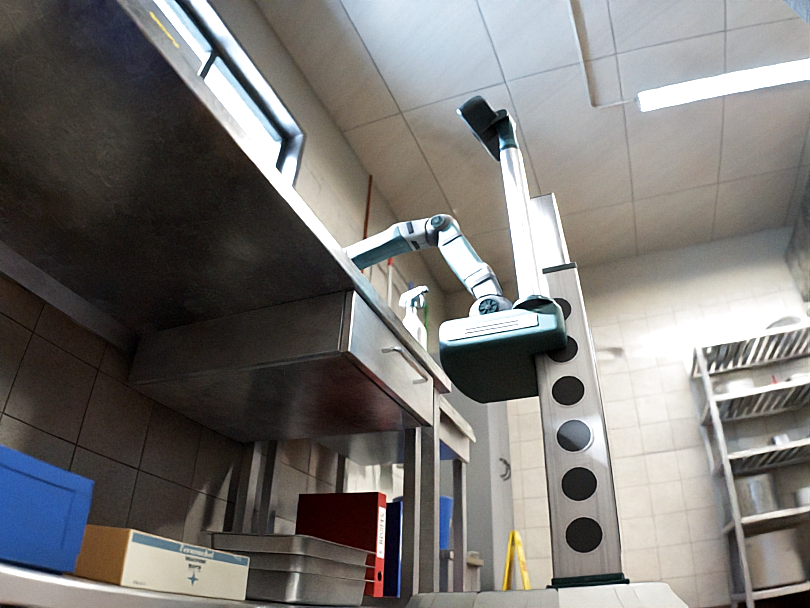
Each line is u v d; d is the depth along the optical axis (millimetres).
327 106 2825
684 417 3089
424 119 2886
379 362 1094
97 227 905
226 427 1410
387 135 2995
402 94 2744
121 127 705
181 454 1390
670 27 2260
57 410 1056
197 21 1967
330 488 2092
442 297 4293
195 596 652
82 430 1108
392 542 1576
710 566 2551
